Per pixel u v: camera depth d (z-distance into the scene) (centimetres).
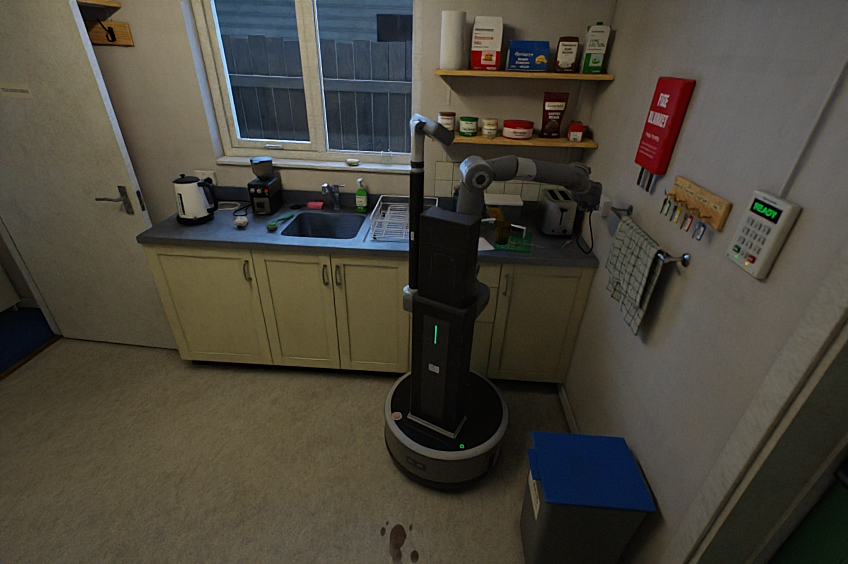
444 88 215.1
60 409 221.9
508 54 195.5
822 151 83.5
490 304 211.2
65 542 164.5
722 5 117.2
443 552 164.1
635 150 163.8
